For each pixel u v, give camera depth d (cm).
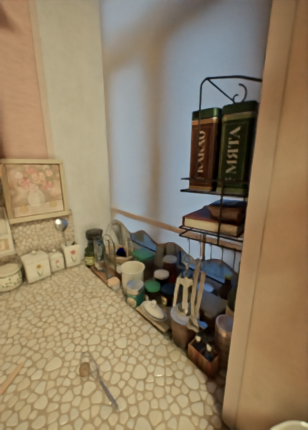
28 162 91.2
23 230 98.9
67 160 108.4
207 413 45.4
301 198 26.5
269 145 28.1
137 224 109.4
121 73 98.1
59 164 100.7
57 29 94.4
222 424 43.5
